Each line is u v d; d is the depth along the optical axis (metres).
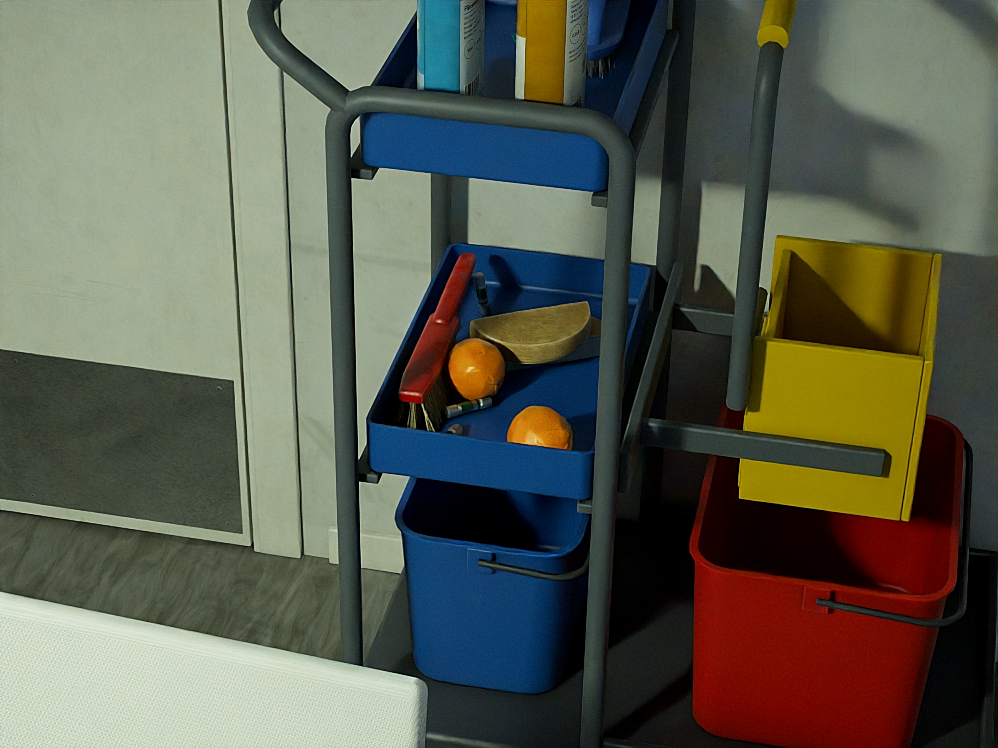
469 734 2.372
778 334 2.254
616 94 2.142
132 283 2.696
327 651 2.727
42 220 2.673
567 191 2.505
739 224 2.480
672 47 2.271
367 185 2.558
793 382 2.153
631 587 2.595
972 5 2.278
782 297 2.232
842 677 2.279
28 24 2.524
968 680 2.462
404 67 2.147
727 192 2.461
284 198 2.581
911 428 2.153
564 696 2.428
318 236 2.613
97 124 2.579
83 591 2.821
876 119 2.372
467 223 2.557
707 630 2.289
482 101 1.940
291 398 2.741
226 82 2.512
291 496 2.829
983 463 2.585
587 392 2.337
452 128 1.983
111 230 2.659
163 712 1.517
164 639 1.494
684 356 2.594
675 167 2.400
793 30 2.336
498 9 2.316
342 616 2.308
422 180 2.538
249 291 2.664
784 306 2.317
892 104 2.358
